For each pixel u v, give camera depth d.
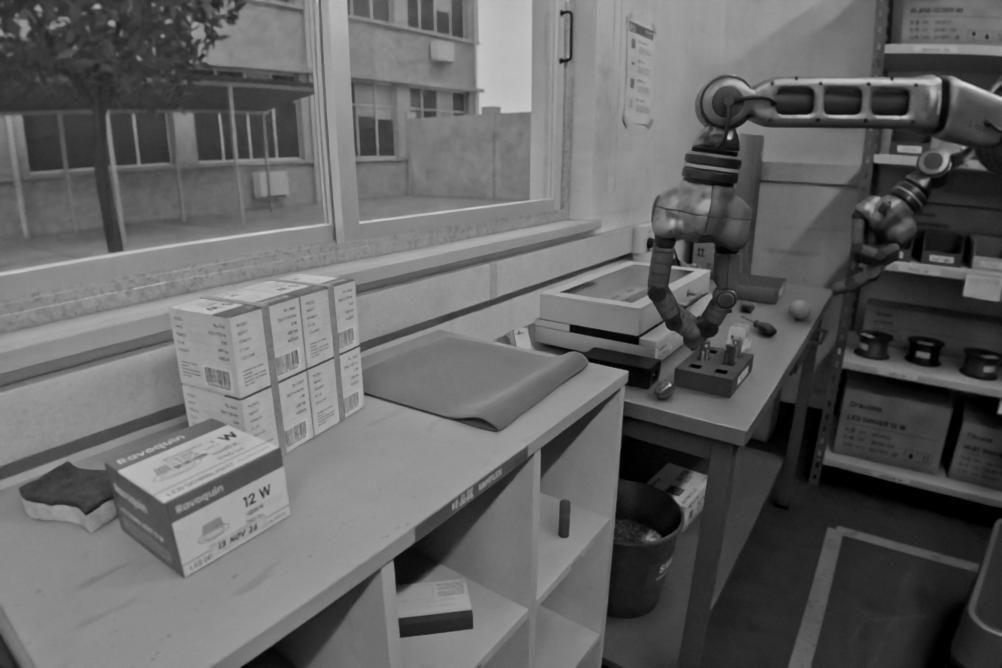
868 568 1.646
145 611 0.427
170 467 0.495
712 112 0.805
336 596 0.472
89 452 0.671
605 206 1.686
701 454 0.949
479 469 0.636
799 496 2.039
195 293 0.798
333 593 0.469
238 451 0.525
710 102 0.800
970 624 1.072
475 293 1.206
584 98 1.543
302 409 0.686
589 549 1.036
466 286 1.177
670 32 1.870
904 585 1.561
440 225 1.231
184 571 0.463
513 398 0.772
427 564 0.885
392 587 0.538
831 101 0.770
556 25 1.458
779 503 1.978
